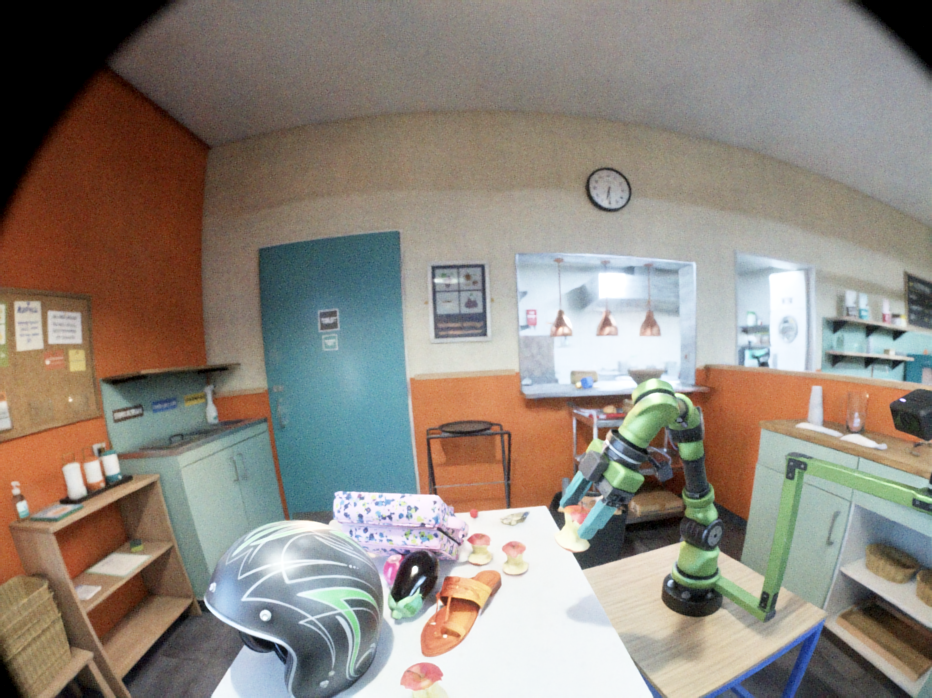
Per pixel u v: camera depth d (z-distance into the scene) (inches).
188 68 44.10
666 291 224.14
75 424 45.67
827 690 40.64
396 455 101.74
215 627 60.15
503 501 110.75
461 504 109.28
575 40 58.31
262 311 88.68
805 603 32.86
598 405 108.45
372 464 101.36
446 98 79.54
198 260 82.86
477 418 104.71
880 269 112.76
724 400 102.84
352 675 19.69
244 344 91.57
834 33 37.46
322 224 88.04
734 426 99.11
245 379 93.57
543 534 40.74
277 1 36.26
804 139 82.29
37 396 36.34
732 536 93.00
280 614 16.24
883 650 38.86
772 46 48.51
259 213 84.42
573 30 55.10
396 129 84.72
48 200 31.37
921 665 33.90
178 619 60.20
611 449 21.15
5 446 29.65
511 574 33.21
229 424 90.66
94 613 43.87
